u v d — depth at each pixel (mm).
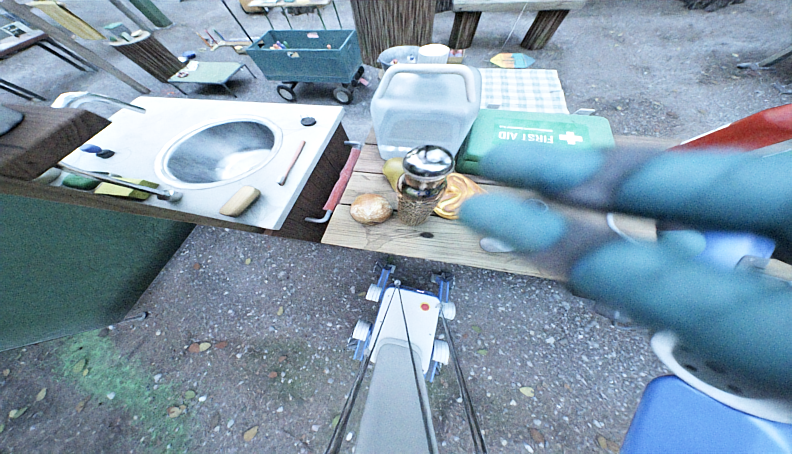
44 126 146
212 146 554
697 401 150
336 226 410
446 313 742
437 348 697
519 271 344
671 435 155
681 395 157
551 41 2189
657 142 461
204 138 532
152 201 404
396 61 1471
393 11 1651
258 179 414
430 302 717
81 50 1751
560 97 1695
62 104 256
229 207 344
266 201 384
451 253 367
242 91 2114
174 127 523
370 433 316
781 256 321
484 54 2148
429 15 1790
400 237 389
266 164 433
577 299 964
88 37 1690
